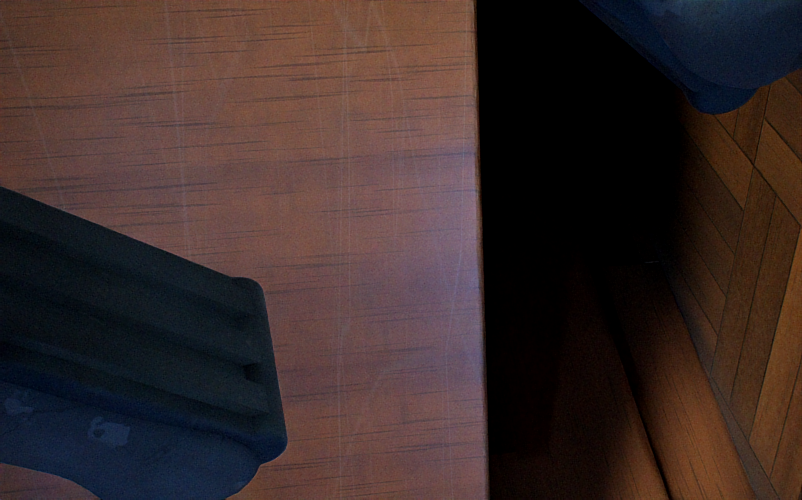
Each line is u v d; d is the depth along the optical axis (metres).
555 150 0.713
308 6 0.307
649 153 0.626
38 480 0.330
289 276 0.325
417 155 0.321
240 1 0.305
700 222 0.559
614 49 0.673
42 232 0.076
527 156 0.649
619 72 0.667
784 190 0.466
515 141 0.658
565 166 0.703
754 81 0.061
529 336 0.554
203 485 0.080
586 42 0.729
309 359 0.332
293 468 0.339
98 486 0.079
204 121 0.311
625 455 0.506
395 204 0.324
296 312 0.328
